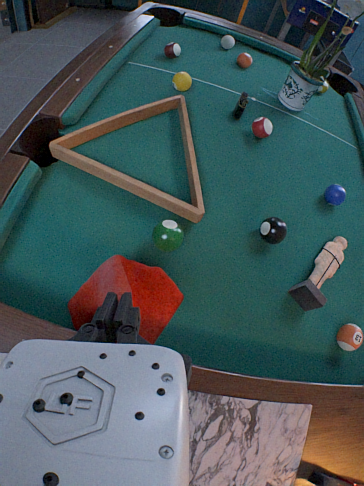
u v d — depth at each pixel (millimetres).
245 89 633
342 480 226
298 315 405
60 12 2022
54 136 467
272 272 427
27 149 431
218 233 435
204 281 397
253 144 543
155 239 370
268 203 483
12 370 96
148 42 655
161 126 509
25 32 1850
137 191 417
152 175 455
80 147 450
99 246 385
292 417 270
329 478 210
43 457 59
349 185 568
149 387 96
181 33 721
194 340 359
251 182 495
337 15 1277
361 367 388
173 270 394
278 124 597
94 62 509
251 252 434
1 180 350
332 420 277
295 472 238
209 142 516
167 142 493
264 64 732
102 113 495
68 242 377
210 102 575
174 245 370
